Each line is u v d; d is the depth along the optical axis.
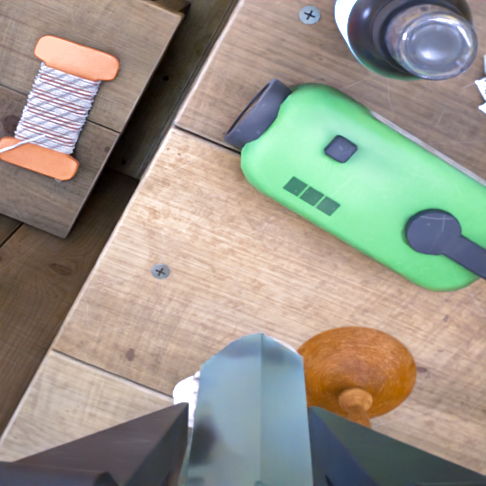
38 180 0.879
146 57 0.827
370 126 0.345
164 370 0.431
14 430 0.453
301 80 0.378
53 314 0.746
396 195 0.350
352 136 0.345
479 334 0.406
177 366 0.430
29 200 0.887
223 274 0.411
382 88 0.375
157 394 0.437
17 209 0.892
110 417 0.444
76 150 0.864
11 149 0.859
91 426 0.447
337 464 0.141
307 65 0.376
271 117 0.349
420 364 0.415
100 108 0.848
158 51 0.824
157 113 1.152
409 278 0.365
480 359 0.410
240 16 0.372
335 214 0.356
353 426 0.151
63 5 0.820
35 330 0.710
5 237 0.856
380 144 0.345
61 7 0.821
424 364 0.414
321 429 0.155
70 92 0.830
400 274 0.366
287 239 0.402
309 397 0.419
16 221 0.901
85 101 0.832
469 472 0.123
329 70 0.375
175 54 1.125
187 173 0.397
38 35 0.832
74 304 0.427
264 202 0.398
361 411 0.378
